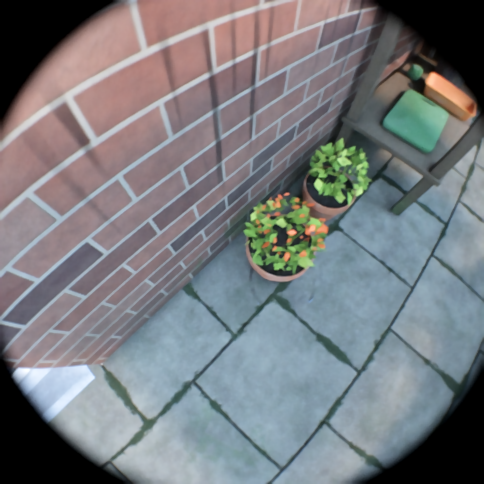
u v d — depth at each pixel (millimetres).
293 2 374
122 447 727
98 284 518
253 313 937
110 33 222
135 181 409
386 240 1083
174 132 402
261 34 384
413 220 1132
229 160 597
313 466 718
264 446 748
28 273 345
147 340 886
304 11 411
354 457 727
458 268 1031
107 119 295
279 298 963
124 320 748
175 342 887
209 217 727
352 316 940
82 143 289
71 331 548
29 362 477
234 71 404
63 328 513
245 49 385
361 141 1342
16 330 389
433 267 1032
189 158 478
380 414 789
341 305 958
